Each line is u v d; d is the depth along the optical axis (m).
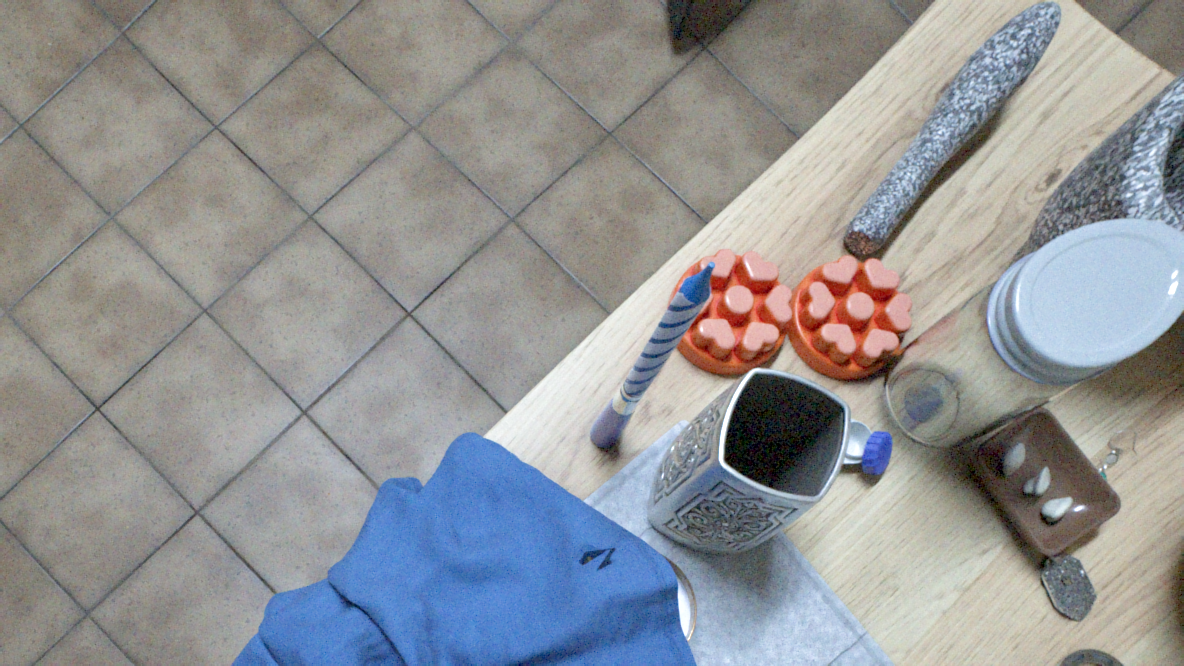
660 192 1.320
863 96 0.538
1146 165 0.436
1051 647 0.511
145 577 1.268
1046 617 0.512
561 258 1.310
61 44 1.334
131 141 1.323
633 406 0.458
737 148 1.327
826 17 1.344
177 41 1.336
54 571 1.268
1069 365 0.390
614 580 0.438
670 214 1.317
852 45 1.341
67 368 1.293
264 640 0.490
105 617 1.263
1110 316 0.392
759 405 0.451
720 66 1.338
